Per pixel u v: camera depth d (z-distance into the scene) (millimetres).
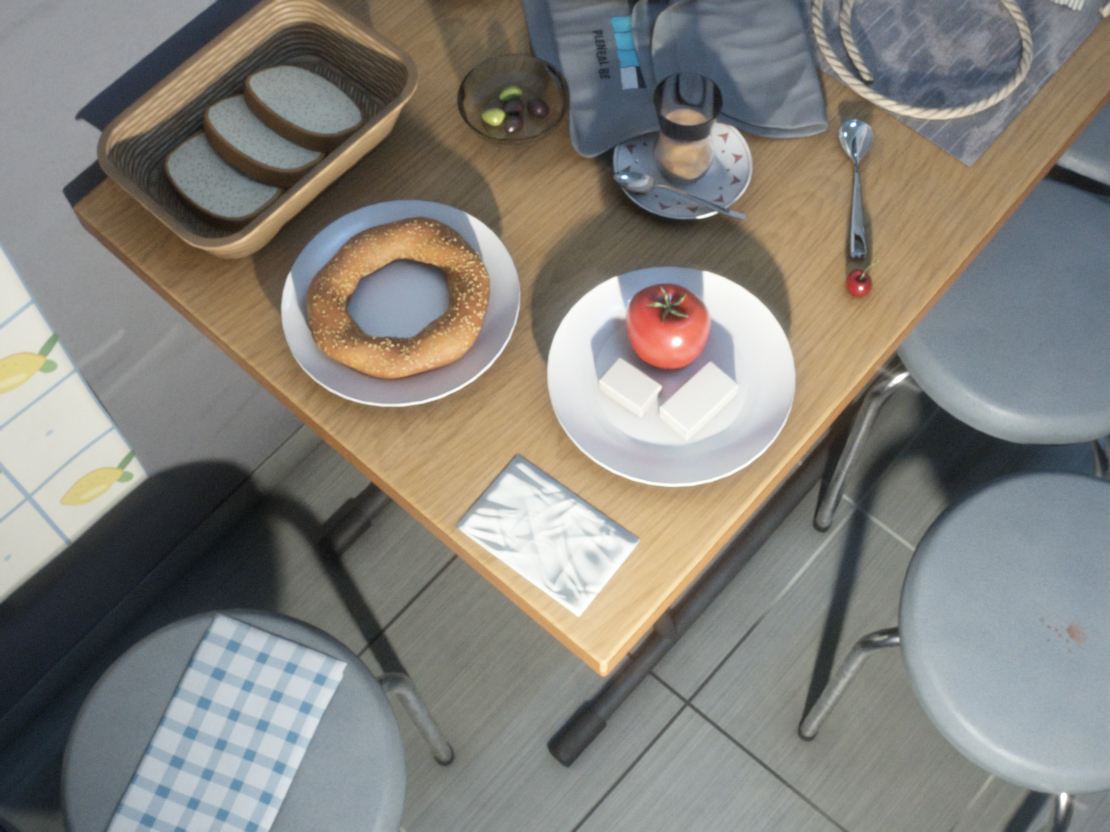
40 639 1638
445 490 1069
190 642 1312
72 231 1253
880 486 1871
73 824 1235
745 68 1244
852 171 1198
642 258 1160
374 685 1304
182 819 1232
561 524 1055
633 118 1202
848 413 1920
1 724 1668
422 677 1760
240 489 1804
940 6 1283
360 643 1781
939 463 1885
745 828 1672
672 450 1073
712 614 1794
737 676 1757
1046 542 1347
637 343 1081
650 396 1077
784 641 1777
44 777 1701
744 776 1700
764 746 1717
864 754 1710
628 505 1063
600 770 1706
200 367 1567
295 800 1243
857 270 1131
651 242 1167
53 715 1737
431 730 1554
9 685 1641
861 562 1823
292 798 1244
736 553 1801
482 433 1090
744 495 1065
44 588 1578
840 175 1197
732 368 1106
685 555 1044
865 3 1284
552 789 1696
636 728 1729
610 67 1247
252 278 1155
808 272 1153
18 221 1187
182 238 1099
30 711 1708
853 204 1177
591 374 1103
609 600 1029
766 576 1816
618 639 1016
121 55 1164
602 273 1154
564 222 1176
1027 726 1267
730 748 1716
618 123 1206
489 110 1208
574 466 1077
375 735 1273
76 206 1191
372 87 1223
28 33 1063
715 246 1165
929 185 1192
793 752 1713
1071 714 1270
